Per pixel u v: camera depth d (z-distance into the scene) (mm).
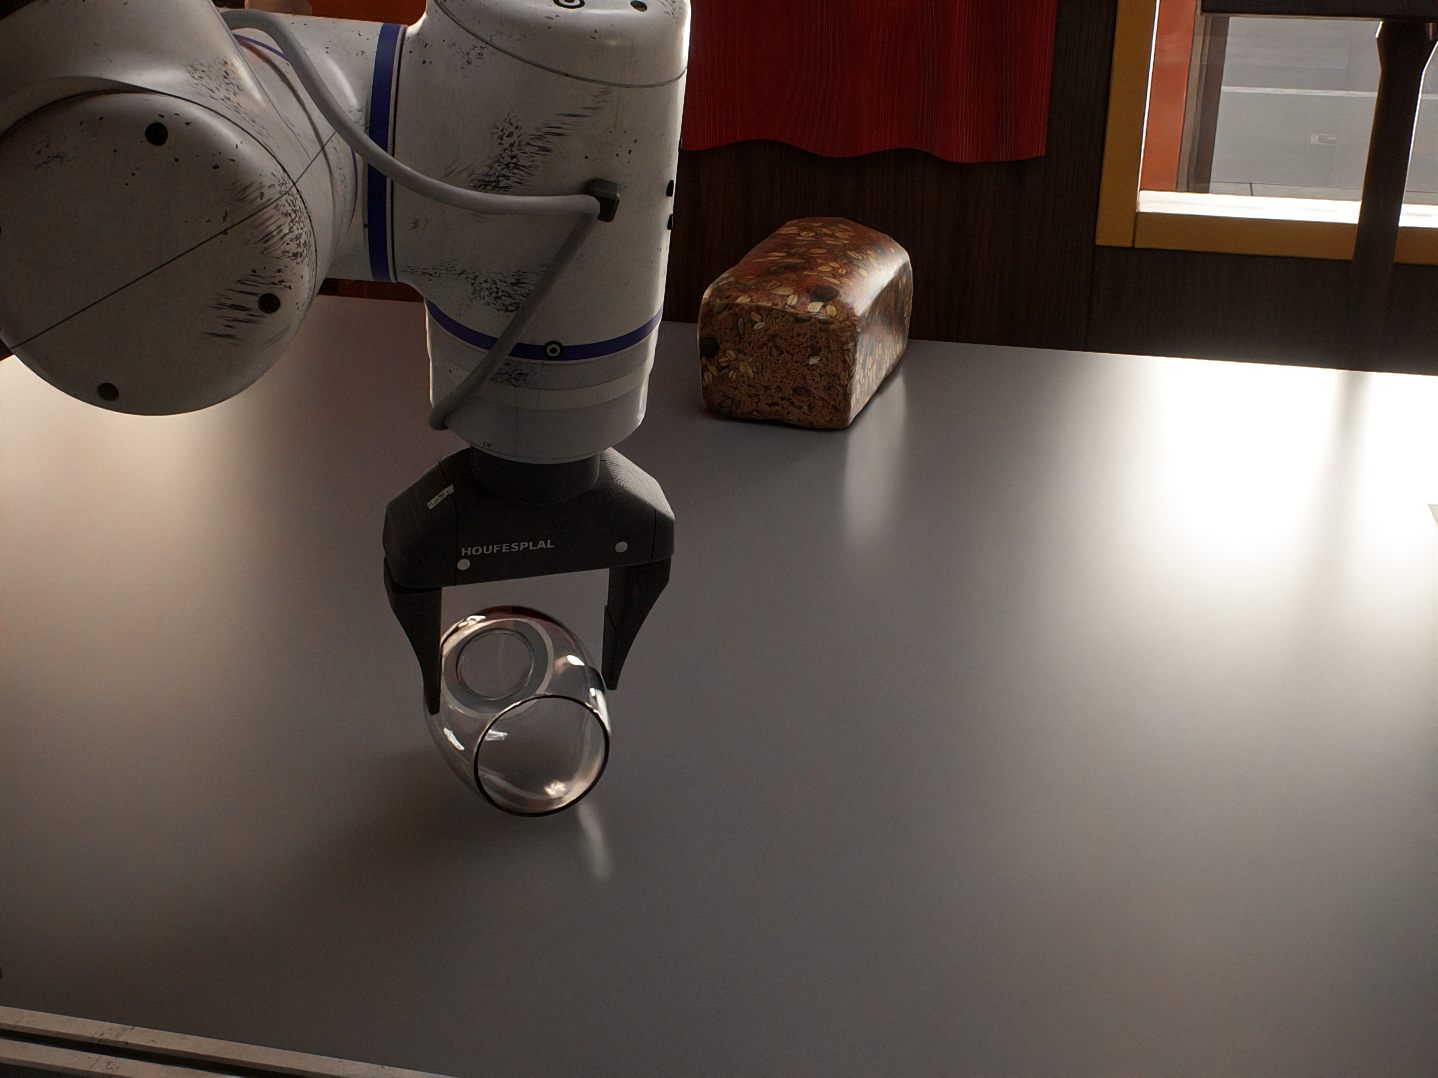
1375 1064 746
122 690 1034
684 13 691
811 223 1588
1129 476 1374
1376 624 1136
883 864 877
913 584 1184
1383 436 1465
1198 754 981
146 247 542
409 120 687
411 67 692
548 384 746
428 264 716
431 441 1428
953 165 2002
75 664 1064
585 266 715
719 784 944
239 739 983
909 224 2037
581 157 686
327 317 1751
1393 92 1743
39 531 1249
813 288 1428
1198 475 1378
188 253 544
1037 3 1897
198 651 1081
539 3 663
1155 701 1037
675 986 786
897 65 1959
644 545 847
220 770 952
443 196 623
